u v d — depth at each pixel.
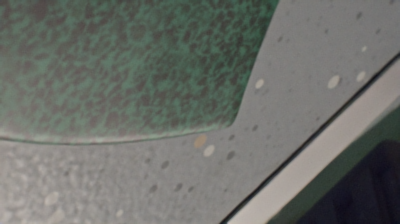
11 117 0.126
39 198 0.182
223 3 0.139
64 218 0.189
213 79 0.147
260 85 0.205
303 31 0.205
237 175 0.218
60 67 0.126
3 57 0.120
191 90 0.145
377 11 0.218
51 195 0.183
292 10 0.198
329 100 0.225
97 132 0.137
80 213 0.192
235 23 0.143
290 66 0.208
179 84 0.143
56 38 0.123
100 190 0.192
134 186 0.198
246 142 0.214
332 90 0.224
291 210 0.241
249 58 0.150
